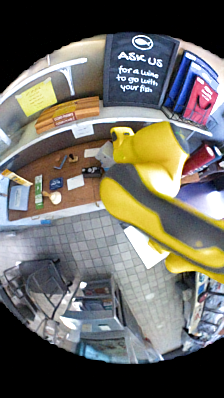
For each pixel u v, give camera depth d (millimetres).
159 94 283
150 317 1053
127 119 323
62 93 197
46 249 1086
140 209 111
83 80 179
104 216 1403
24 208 422
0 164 165
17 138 199
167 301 1219
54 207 496
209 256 67
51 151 543
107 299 687
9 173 221
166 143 134
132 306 1106
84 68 117
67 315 307
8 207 381
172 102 342
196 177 746
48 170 528
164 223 94
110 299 688
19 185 446
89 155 603
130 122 550
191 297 961
